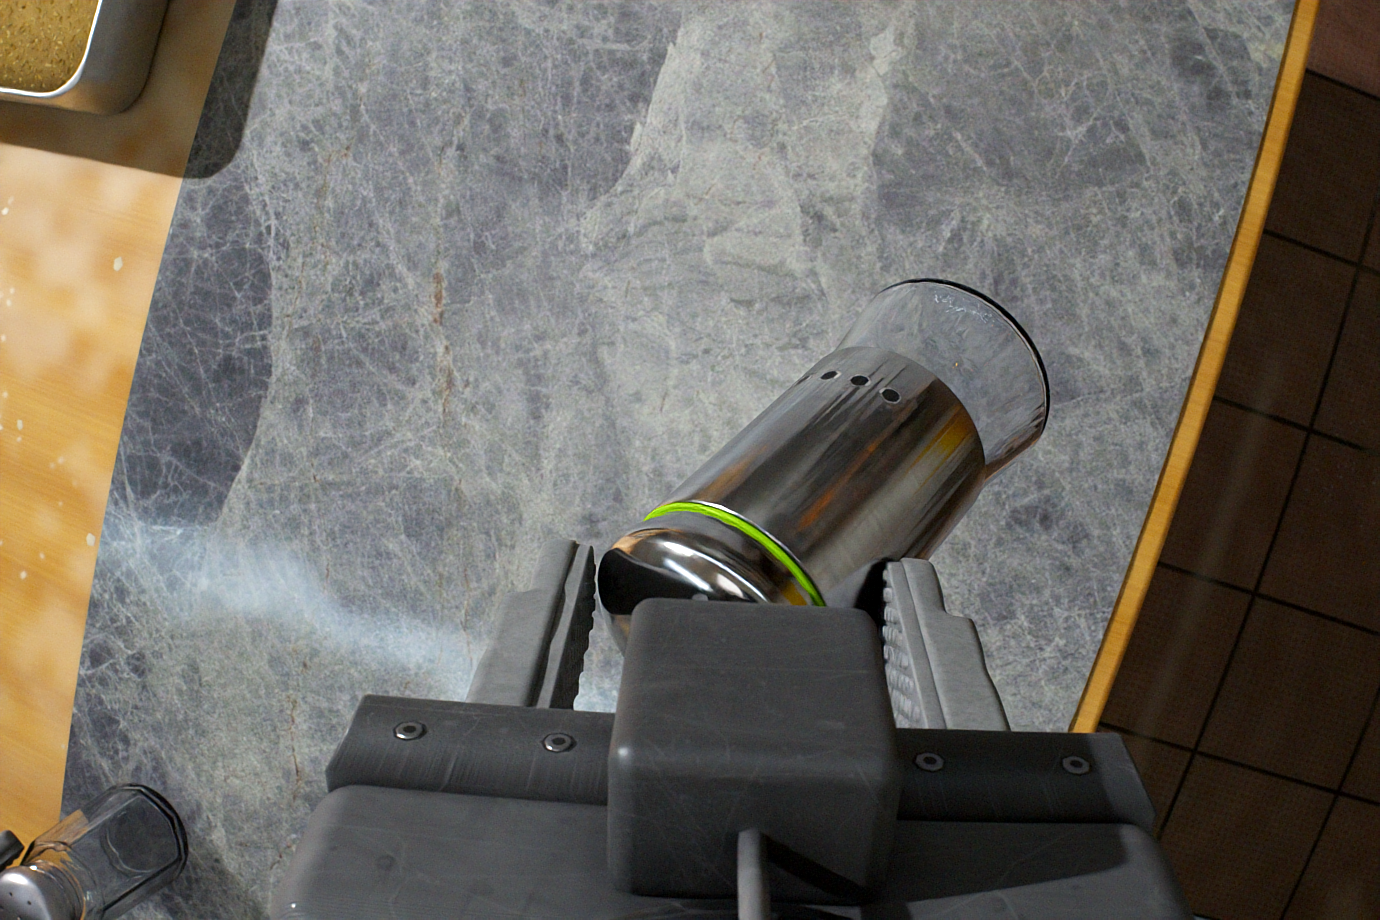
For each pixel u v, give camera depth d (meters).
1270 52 0.417
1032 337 0.439
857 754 0.125
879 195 0.441
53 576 0.501
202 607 0.491
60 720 0.508
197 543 0.488
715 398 0.455
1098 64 0.426
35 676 0.508
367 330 0.470
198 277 0.477
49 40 0.448
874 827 0.126
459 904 0.128
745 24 0.440
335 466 0.477
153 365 0.483
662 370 0.457
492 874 0.133
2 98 0.467
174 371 0.482
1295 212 1.262
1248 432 1.292
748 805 0.125
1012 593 0.448
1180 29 0.420
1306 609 1.302
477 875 0.133
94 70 0.432
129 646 0.497
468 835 0.139
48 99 0.429
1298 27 0.416
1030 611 0.448
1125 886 0.135
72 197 0.483
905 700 0.211
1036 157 0.432
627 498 0.463
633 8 0.445
